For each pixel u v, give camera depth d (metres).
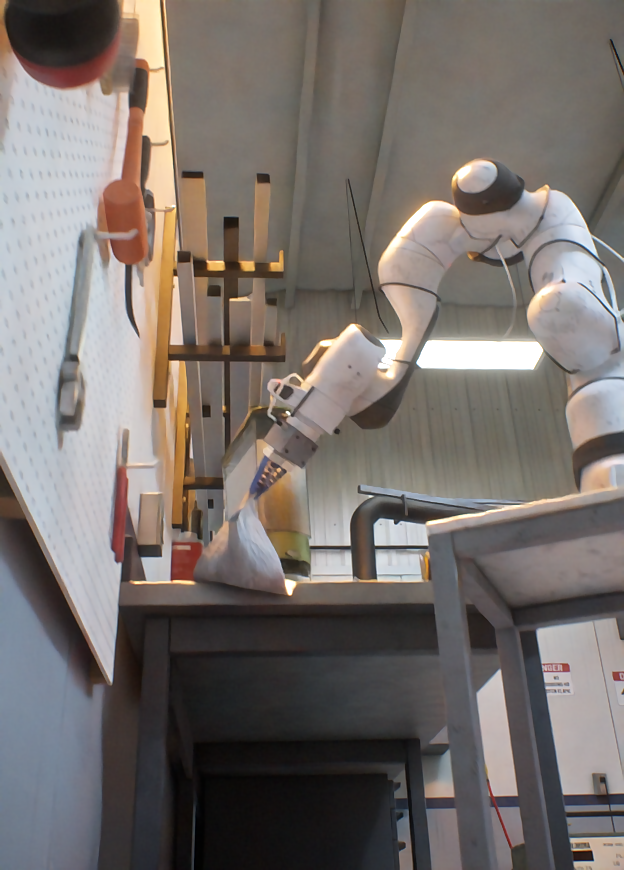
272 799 2.878
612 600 1.364
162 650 1.443
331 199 6.145
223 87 5.205
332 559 5.898
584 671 5.616
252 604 1.446
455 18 4.912
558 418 6.554
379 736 2.408
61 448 0.889
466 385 6.636
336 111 5.497
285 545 1.594
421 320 1.590
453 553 1.126
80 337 0.911
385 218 6.318
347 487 6.154
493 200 1.502
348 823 2.856
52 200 0.838
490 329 6.908
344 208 6.225
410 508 5.070
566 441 6.460
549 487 6.264
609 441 1.247
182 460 2.829
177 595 1.444
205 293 2.438
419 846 2.310
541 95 5.279
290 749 2.414
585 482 1.260
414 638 1.484
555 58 5.056
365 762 2.410
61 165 0.879
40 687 0.923
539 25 4.885
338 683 1.901
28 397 0.749
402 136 5.676
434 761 5.291
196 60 5.022
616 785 5.287
